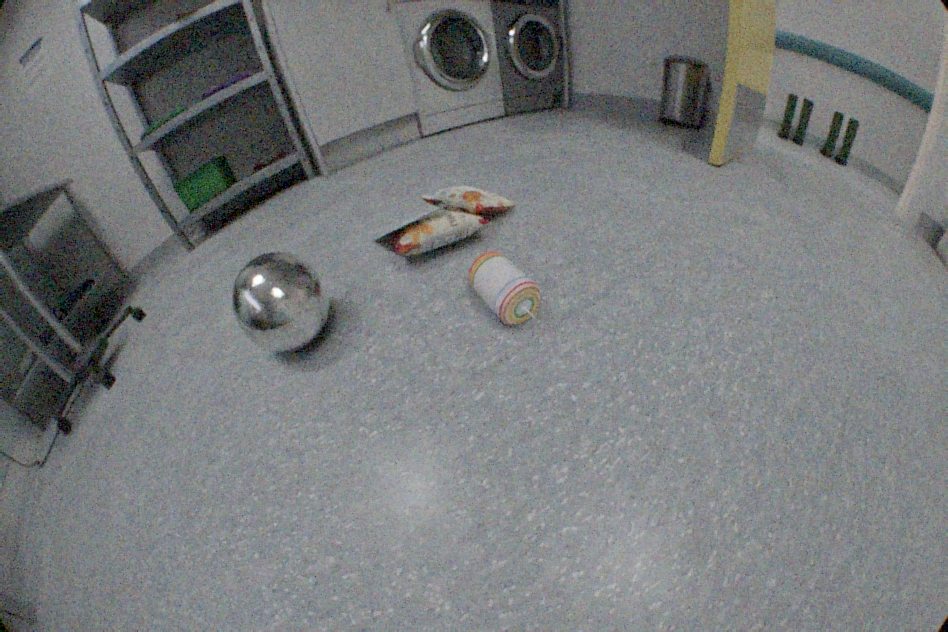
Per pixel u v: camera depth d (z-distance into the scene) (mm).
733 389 194
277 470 214
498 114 1449
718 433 173
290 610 122
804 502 102
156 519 159
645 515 150
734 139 574
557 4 1128
